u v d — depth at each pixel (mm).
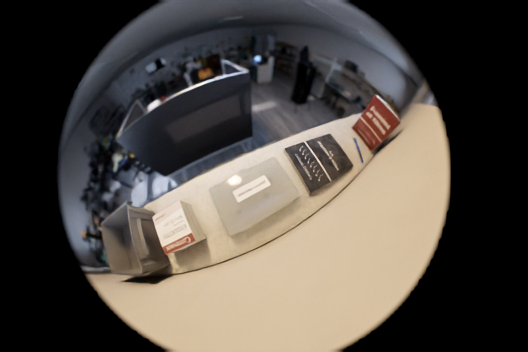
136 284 100
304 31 1764
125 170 1580
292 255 126
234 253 254
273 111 2742
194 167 2115
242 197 274
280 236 274
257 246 261
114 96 2382
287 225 281
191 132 925
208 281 134
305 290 50
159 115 616
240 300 65
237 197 274
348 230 94
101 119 1926
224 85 698
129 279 128
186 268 226
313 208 296
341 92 2156
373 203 95
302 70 1973
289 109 2794
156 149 835
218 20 1183
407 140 100
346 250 66
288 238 217
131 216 177
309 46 2214
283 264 113
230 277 132
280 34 2600
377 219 64
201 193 319
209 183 331
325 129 420
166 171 1139
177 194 317
